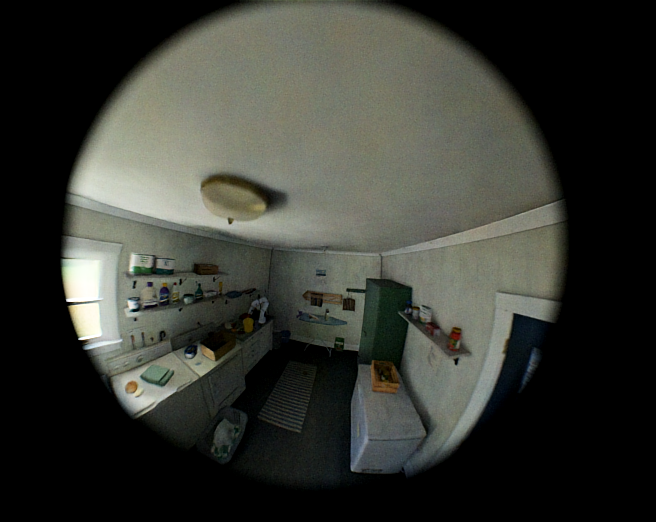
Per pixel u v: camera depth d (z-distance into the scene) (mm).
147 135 129
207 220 904
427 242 1076
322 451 514
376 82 102
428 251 1118
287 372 1755
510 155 99
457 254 719
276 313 3104
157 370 476
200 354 969
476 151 140
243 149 242
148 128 116
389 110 138
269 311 3156
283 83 114
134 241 672
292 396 1263
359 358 1895
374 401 720
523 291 215
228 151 242
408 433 350
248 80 102
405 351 1183
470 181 222
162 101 85
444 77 63
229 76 90
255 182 386
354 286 2812
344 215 646
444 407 364
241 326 1849
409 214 528
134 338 519
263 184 399
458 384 376
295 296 3075
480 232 498
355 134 199
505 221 319
